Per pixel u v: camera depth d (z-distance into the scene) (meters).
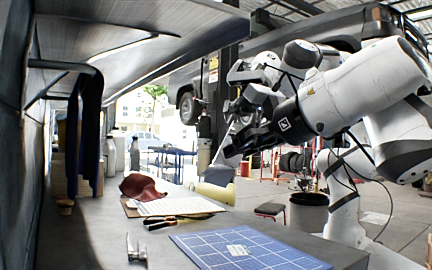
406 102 0.339
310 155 7.923
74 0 0.275
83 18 0.327
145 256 0.468
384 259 0.793
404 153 0.310
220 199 2.618
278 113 0.419
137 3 0.293
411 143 0.309
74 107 0.378
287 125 0.405
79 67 0.323
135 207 0.821
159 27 0.366
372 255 0.840
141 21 0.345
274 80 0.742
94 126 0.415
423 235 2.660
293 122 0.398
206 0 0.299
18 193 0.300
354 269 0.467
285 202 4.838
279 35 3.729
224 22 0.344
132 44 0.367
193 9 0.309
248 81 0.643
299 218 2.342
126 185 1.032
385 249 0.879
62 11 0.300
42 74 0.661
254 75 0.632
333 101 0.346
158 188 1.228
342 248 0.540
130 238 0.542
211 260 0.491
